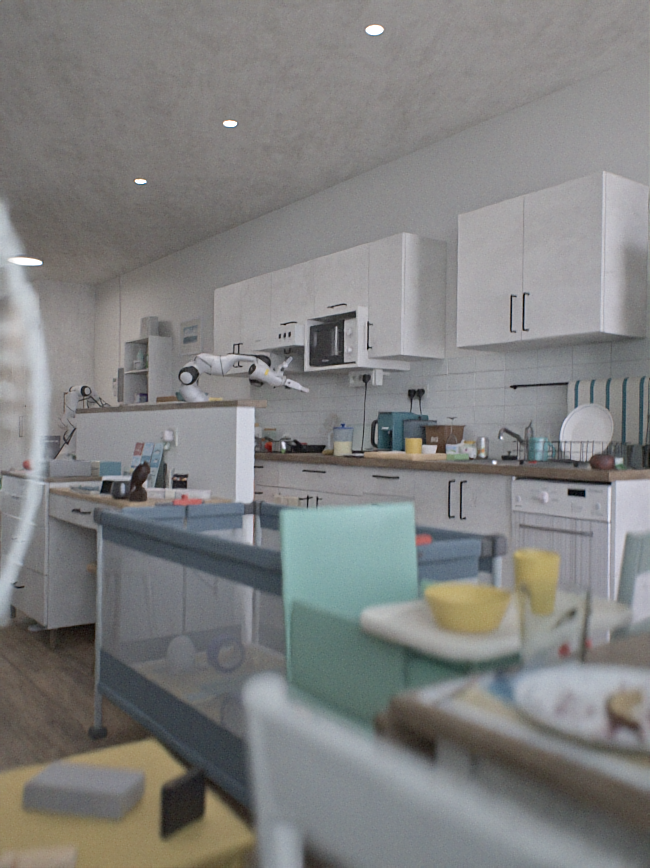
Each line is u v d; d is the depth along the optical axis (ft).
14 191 17.540
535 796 2.249
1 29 10.500
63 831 3.570
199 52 11.030
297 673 4.264
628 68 11.121
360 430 15.006
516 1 9.653
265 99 12.535
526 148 12.577
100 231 20.903
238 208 18.587
